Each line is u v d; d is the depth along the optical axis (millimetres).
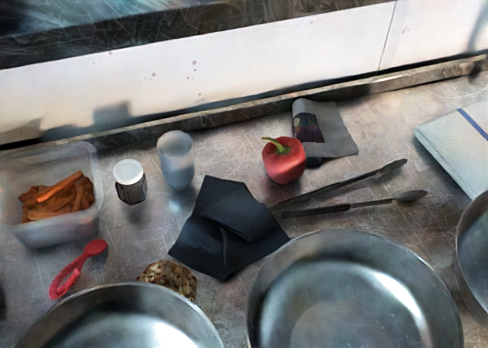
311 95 1150
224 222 975
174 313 829
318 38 1080
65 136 1091
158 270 918
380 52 1159
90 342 840
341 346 862
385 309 889
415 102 1190
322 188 1025
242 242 973
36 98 999
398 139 1126
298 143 1026
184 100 1107
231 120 1140
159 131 1105
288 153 1015
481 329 886
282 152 1020
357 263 906
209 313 897
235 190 1019
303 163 1019
